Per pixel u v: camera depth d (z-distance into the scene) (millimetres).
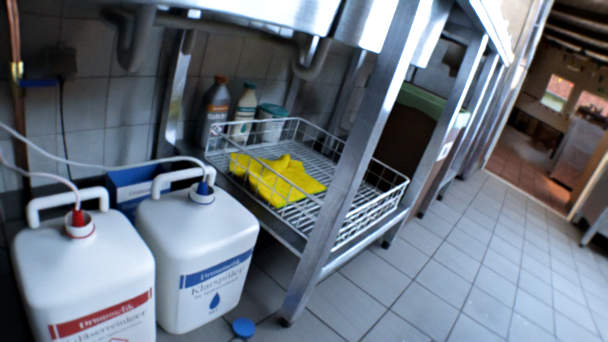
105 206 517
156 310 618
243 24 1034
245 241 645
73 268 390
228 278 663
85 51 681
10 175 647
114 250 454
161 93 931
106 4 662
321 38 869
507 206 2087
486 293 1101
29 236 404
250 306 783
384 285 1008
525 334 916
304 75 924
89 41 677
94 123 797
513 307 1051
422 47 827
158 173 885
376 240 1240
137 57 500
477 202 1960
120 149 905
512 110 8649
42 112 656
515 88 2382
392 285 1018
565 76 7892
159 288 579
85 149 806
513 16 1792
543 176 3659
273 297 835
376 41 636
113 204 743
